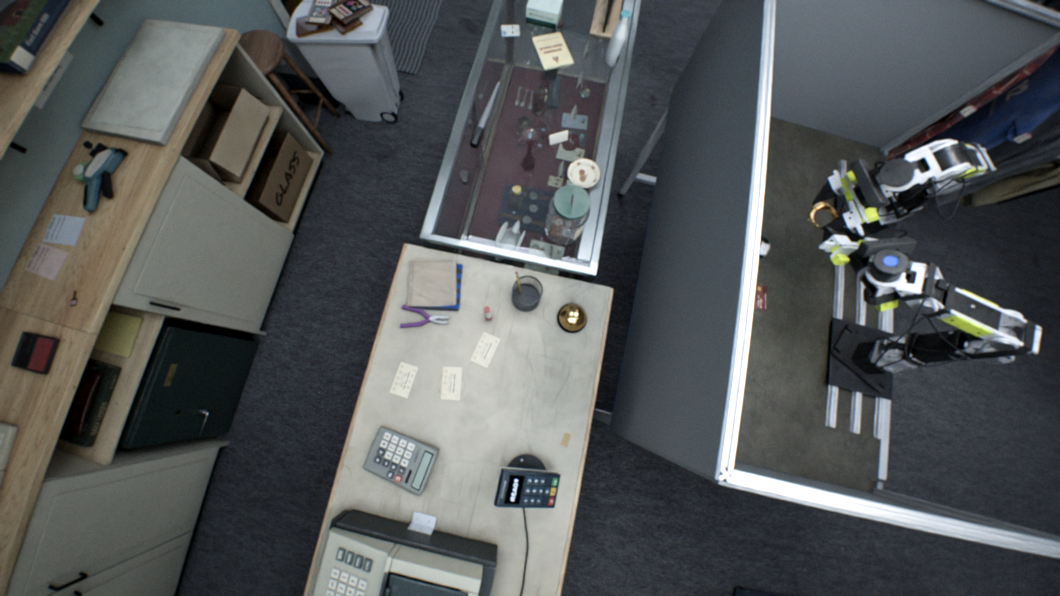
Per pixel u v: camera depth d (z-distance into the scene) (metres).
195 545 1.706
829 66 1.150
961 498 1.807
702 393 0.652
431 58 2.382
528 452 0.983
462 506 0.950
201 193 1.357
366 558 0.781
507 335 1.054
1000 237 2.168
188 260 1.364
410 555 0.797
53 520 1.022
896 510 0.538
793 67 1.192
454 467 0.971
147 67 1.244
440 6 2.481
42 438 0.977
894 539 1.760
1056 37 0.844
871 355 1.097
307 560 1.707
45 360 1.016
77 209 1.145
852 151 1.382
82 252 1.110
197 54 1.257
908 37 0.990
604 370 1.941
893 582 1.713
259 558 1.702
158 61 1.250
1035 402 1.929
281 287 2.013
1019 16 0.844
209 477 1.691
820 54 1.122
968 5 0.865
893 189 0.825
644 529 1.767
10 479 0.948
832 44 1.081
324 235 2.087
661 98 2.339
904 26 0.967
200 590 1.660
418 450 0.957
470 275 1.092
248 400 1.872
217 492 1.766
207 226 1.417
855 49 1.073
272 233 1.802
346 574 0.777
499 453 0.981
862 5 0.954
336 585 0.777
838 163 1.361
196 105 1.244
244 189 1.616
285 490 1.777
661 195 1.224
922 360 0.947
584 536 1.756
